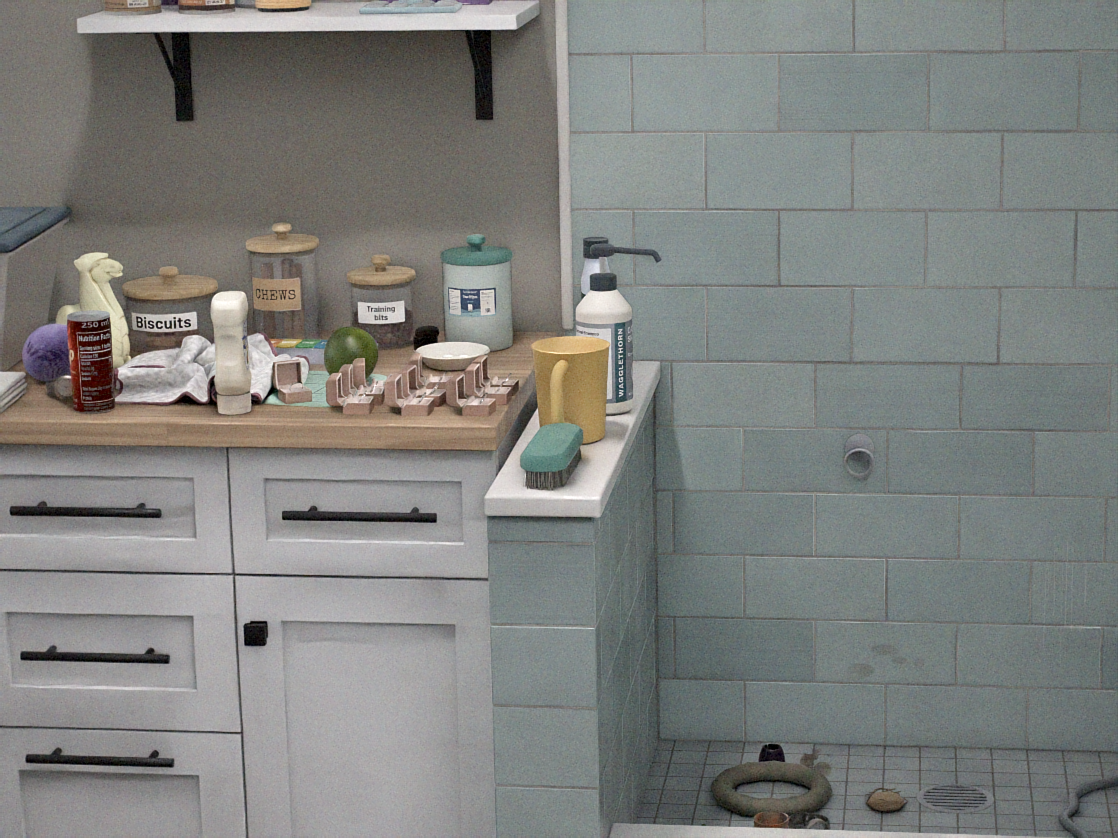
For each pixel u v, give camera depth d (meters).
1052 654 3.718
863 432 3.678
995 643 3.725
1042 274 3.592
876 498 3.698
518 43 3.622
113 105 3.719
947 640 3.733
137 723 3.370
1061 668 3.721
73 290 3.792
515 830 3.142
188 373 3.373
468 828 3.344
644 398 3.489
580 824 3.129
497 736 3.116
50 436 3.265
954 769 3.691
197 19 3.459
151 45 3.691
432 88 3.653
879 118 3.571
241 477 3.272
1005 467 3.663
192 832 3.405
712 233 3.639
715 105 3.597
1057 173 3.557
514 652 3.088
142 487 3.301
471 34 3.514
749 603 3.759
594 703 3.090
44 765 3.401
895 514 3.700
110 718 3.373
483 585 3.263
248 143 3.706
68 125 3.734
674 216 3.640
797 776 3.635
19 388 3.377
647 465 3.634
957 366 3.638
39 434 3.267
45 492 3.320
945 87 3.550
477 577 3.262
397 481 3.254
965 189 3.579
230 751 3.362
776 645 3.769
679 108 3.604
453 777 3.338
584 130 3.629
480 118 3.650
